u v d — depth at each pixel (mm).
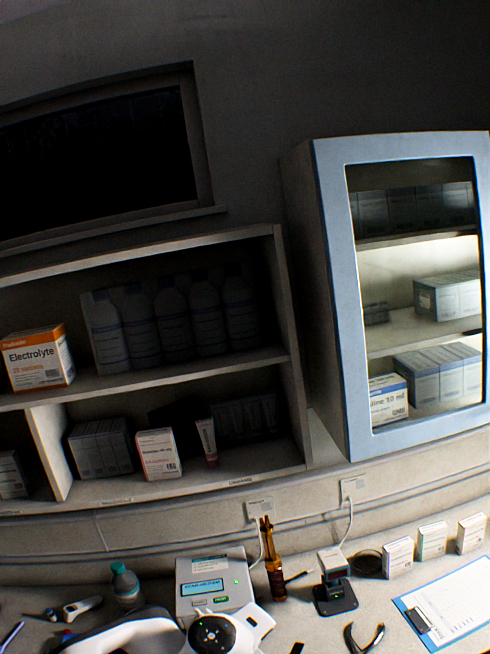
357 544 1310
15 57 919
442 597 1005
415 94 1074
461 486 1357
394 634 930
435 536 1145
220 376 1164
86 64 955
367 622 993
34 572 1231
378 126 1083
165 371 963
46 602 1167
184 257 1086
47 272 832
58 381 954
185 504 1205
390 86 1062
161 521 1207
